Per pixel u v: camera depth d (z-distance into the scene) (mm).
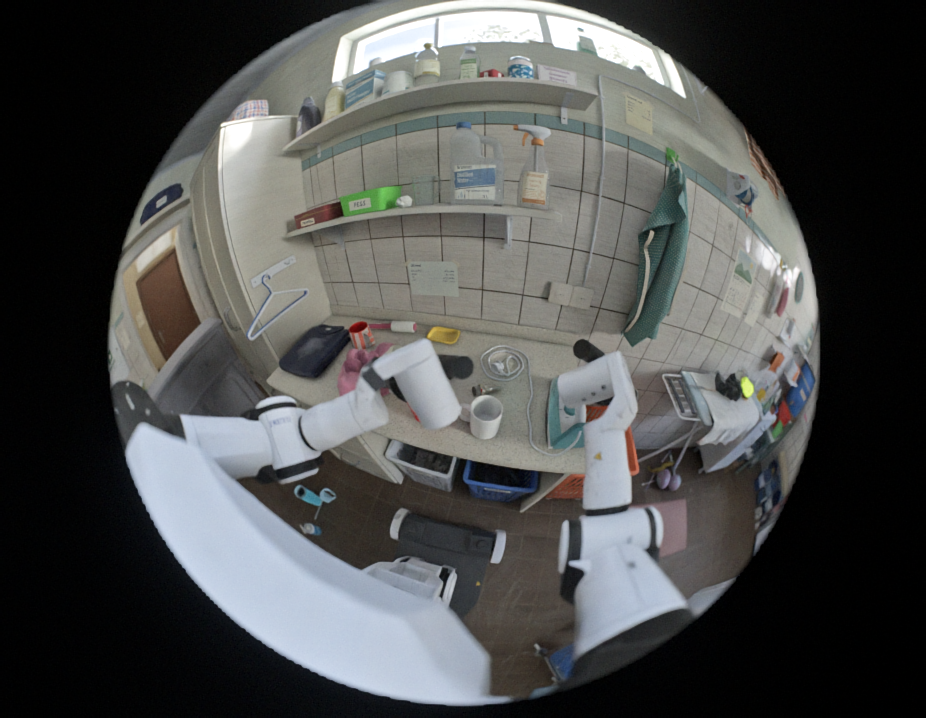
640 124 275
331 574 54
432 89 307
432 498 1151
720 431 468
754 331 441
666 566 460
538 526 982
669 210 389
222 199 305
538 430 588
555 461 509
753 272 314
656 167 358
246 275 544
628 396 251
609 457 232
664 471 987
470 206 485
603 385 298
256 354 841
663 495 918
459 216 684
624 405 247
